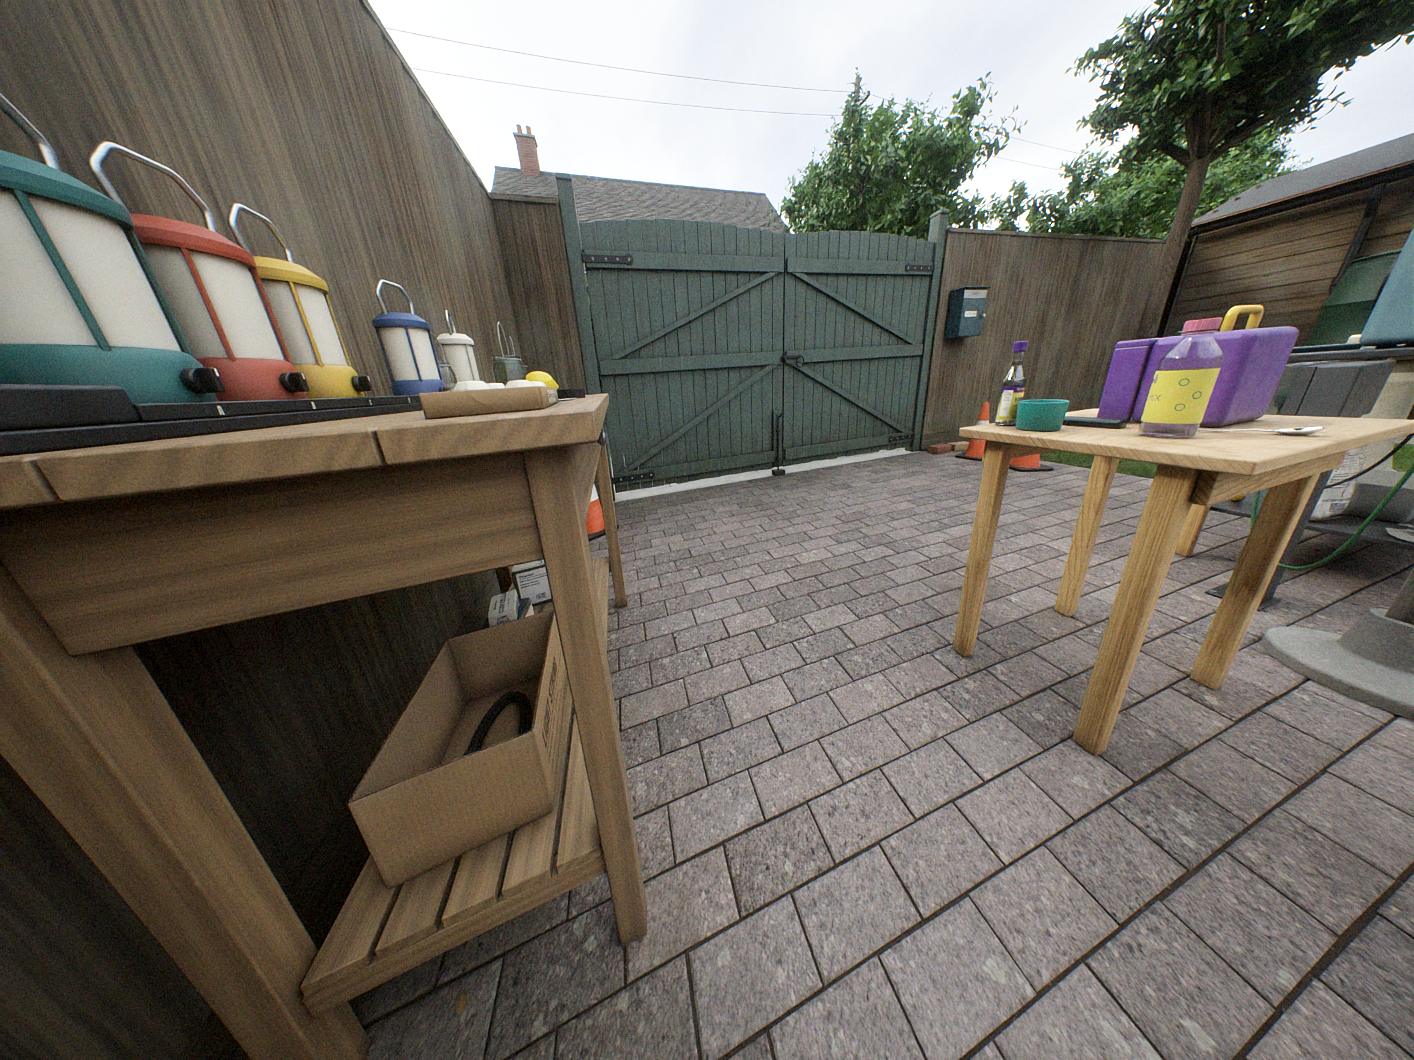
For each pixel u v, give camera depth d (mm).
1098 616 1148
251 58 618
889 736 818
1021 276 3327
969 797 696
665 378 2553
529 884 465
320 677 595
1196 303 3881
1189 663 963
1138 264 3796
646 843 659
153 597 277
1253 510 1116
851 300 2878
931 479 2611
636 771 780
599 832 470
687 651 1113
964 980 496
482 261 1684
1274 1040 452
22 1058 312
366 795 427
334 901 586
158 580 275
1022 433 793
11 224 256
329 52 818
